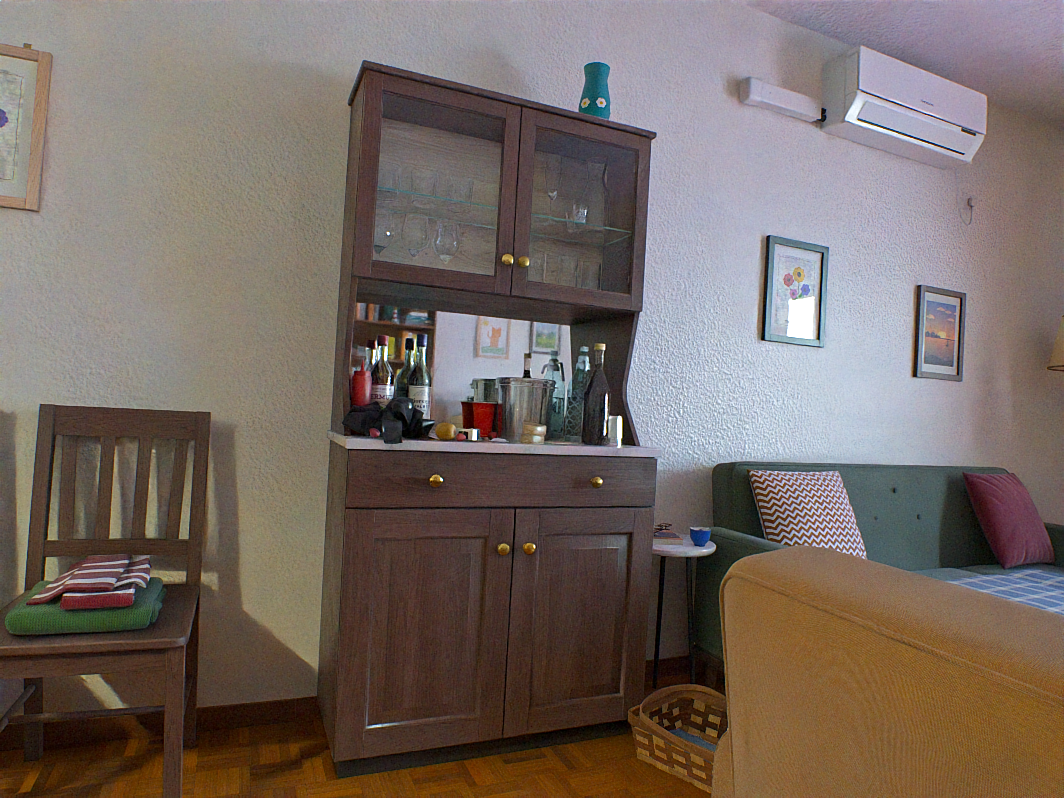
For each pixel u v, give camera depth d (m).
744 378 2.675
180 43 1.867
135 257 1.836
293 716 2.010
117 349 1.823
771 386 2.730
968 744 0.448
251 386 1.961
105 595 1.395
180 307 1.883
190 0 1.874
